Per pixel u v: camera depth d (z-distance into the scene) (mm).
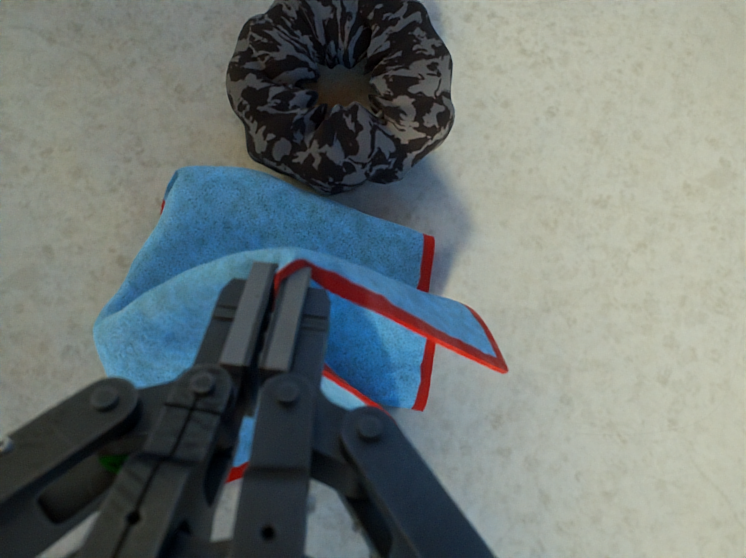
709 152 268
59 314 247
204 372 117
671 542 231
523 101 272
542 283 253
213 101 270
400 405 237
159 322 194
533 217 260
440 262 255
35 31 276
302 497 94
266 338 126
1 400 239
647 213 261
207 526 115
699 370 246
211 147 265
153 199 259
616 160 267
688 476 237
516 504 233
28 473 98
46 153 263
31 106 268
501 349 247
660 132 270
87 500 115
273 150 236
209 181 237
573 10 283
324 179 234
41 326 246
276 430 109
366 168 236
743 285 255
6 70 272
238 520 91
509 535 231
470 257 256
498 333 248
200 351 127
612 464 237
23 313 247
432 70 242
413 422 240
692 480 237
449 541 96
